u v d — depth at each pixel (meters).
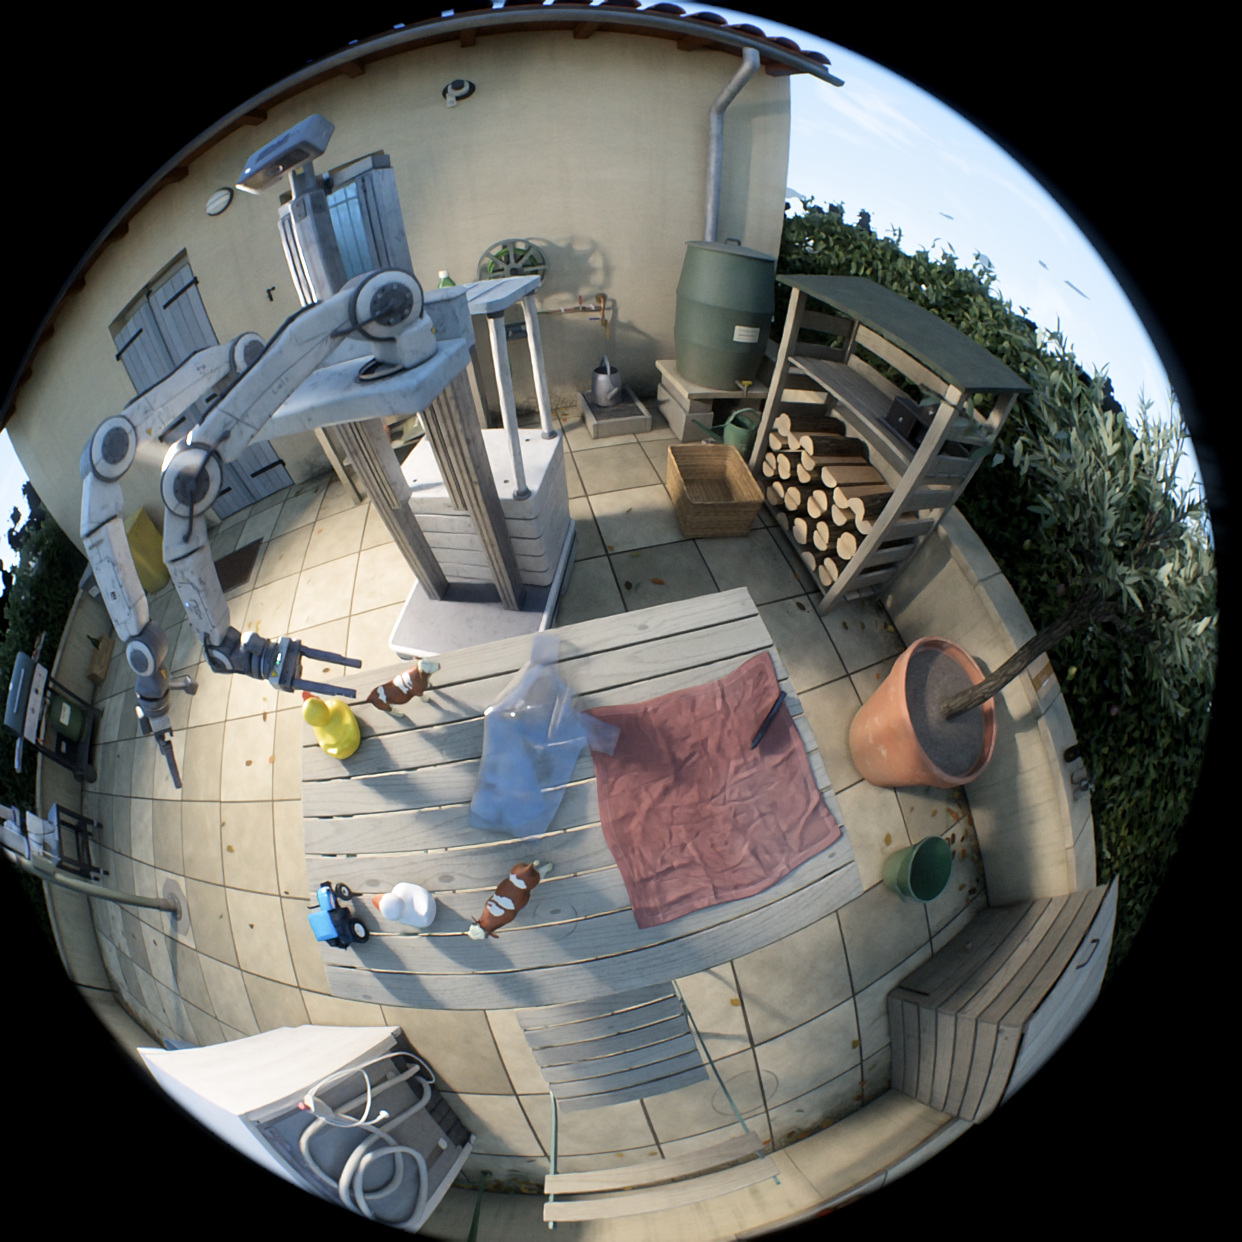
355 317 0.317
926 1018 0.429
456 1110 0.534
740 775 0.542
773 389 1.360
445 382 0.454
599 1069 0.444
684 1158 0.176
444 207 1.068
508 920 0.396
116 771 1.059
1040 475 0.719
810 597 1.561
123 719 1.258
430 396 0.430
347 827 0.506
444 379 0.449
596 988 0.390
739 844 0.488
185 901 0.797
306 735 0.586
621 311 1.858
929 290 0.797
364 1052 0.502
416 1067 0.597
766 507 1.848
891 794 1.104
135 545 1.449
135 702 1.331
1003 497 0.959
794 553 1.688
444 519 1.120
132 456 0.216
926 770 0.777
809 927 0.906
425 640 1.255
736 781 0.537
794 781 0.529
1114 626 0.472
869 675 1.358
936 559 1.147
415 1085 0.536
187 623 1.635
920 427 0.845
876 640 1.437
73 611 1.139
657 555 1.691
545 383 0.978
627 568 1.659
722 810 0.516
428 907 0.418
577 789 0.546
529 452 1.118
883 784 1.064
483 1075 0.655
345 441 0.746
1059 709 0.643
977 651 0.995
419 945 0.416
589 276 1.628
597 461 2.052
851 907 0.916
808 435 1.391
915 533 1.111
